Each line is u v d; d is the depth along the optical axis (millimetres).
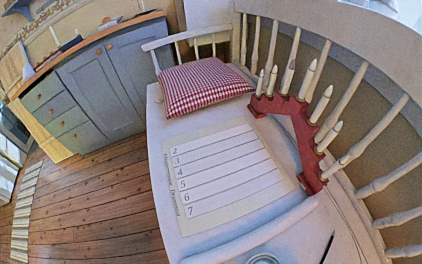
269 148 460
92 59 533
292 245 285
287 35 520
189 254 286
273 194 369
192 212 347
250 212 345
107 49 524
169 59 757
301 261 256
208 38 737
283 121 539
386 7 105
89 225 658
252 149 458
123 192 827
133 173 915
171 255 282
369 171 354
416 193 170
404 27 76
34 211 599
